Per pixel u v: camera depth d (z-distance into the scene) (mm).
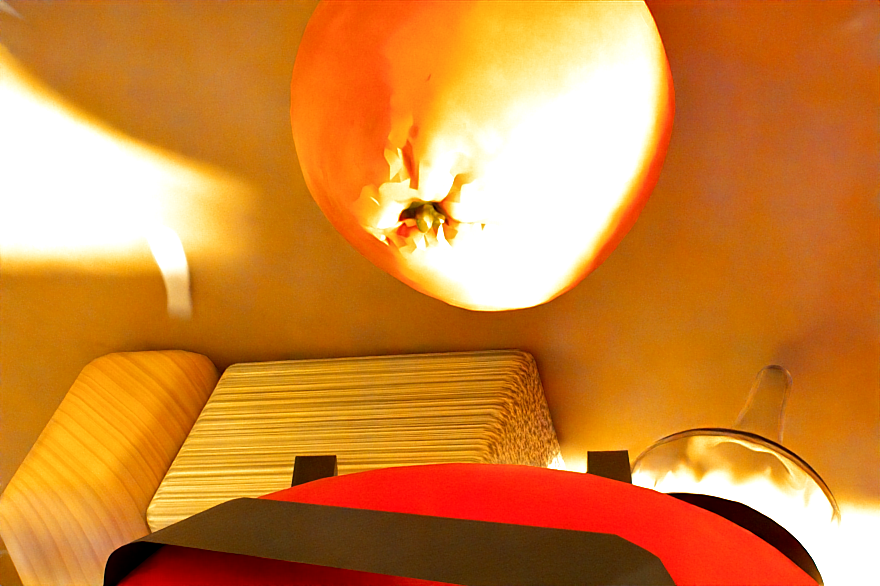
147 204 408
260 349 420
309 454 387
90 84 396
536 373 398
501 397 387
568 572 151
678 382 393
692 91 358
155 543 197
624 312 388
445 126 316
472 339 402
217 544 180
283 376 409
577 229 328
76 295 427
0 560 479
